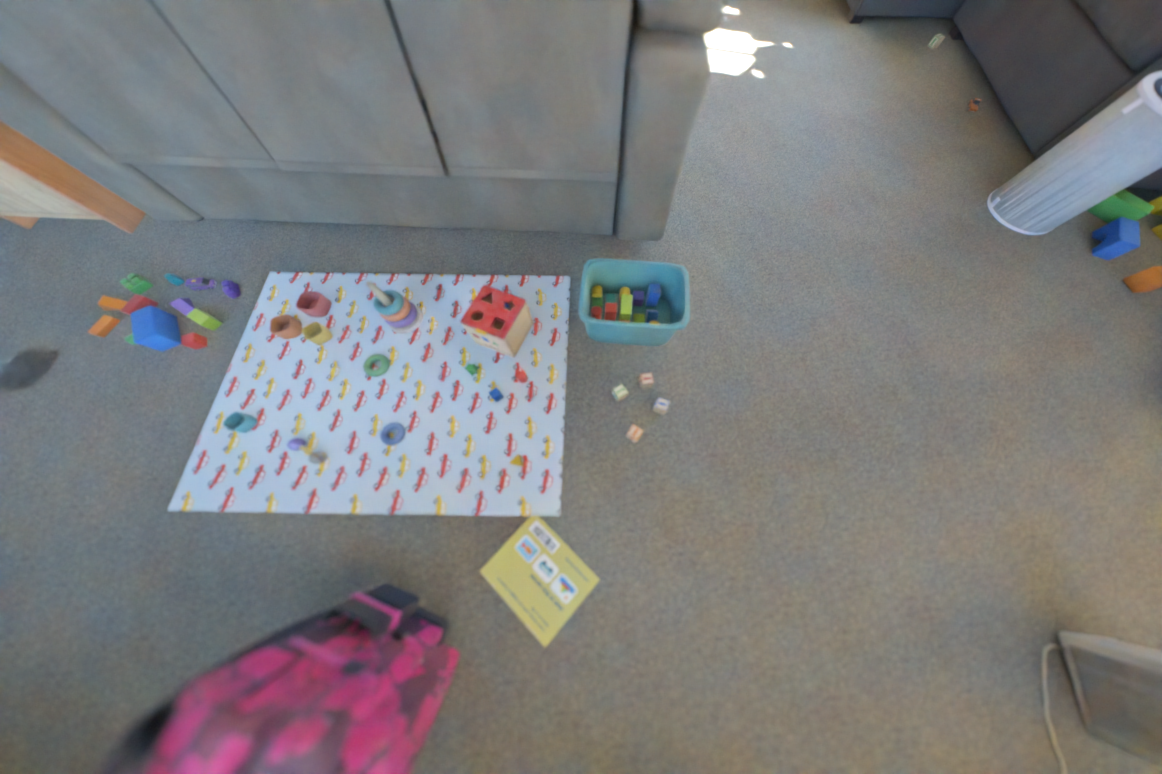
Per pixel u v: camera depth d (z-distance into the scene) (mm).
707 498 871
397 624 669
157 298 1079
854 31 1628
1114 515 860
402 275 1103
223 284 1057
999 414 953
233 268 1122
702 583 803
